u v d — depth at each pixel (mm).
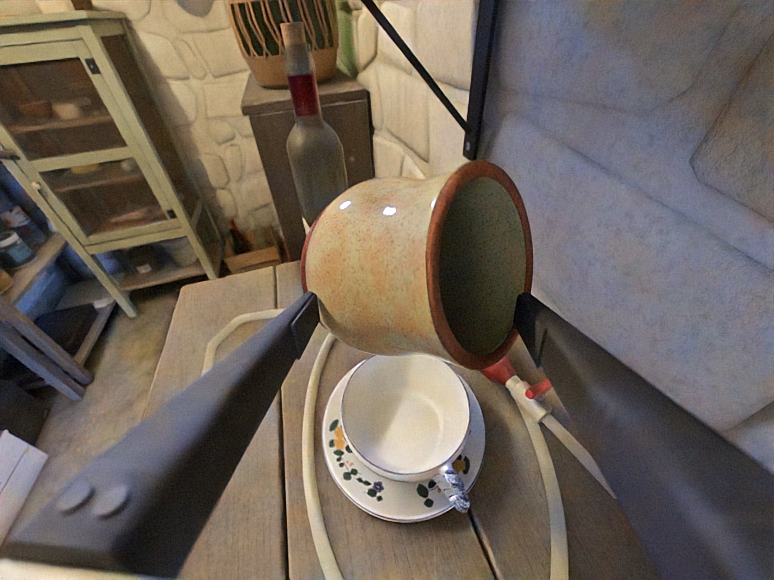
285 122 784
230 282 474
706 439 53
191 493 56
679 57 175
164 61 1423
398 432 275
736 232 172
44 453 1183
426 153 545
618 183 227
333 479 265
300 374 345
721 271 177
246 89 896
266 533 240
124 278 1738
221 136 1665
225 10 1380
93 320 1578
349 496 236
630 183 222
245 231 2030
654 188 207
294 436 294
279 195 891
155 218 1619
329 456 258
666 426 56
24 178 1237
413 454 261
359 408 281
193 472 56
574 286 283
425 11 436
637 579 208
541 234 310
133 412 1310
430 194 92
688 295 196
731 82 161
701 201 184
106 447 1208
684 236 192
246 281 473
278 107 761
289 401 322
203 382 74
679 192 194
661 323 215
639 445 55
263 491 262
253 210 1957
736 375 181
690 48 170
